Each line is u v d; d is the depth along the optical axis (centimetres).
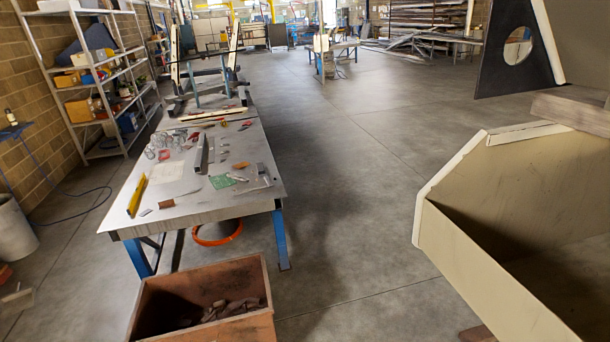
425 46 1225.5
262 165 259.1
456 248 128.9
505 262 188.9
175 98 442.1
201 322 204.1
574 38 113.6
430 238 147.8
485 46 119.2
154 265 263.6
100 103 544.7
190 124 387.9
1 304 257.5
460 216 159.4
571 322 150.8
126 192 243.0
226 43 1679.9
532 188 164.0
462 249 125.1
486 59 121.9
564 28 114.0
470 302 125.9
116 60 667.8
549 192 169.3
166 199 229.0
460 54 1181.6
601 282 169.9
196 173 263.8
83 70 514.5
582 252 190.8
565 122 140.2
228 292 218.7
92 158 515.8
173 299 209.2
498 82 128.4
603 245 194.4
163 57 1182.7
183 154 303.1
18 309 255.4
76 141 497.2
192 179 254.5
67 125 483.3
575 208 182.6
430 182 146.7
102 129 644.2
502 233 175.1
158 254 276.0
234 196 225.8
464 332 205.3
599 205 187.8
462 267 127.1
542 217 178.0
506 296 105.5
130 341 160.7
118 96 656.8
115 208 222.8
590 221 193.3
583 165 166.4
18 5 405.8
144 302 187.9
